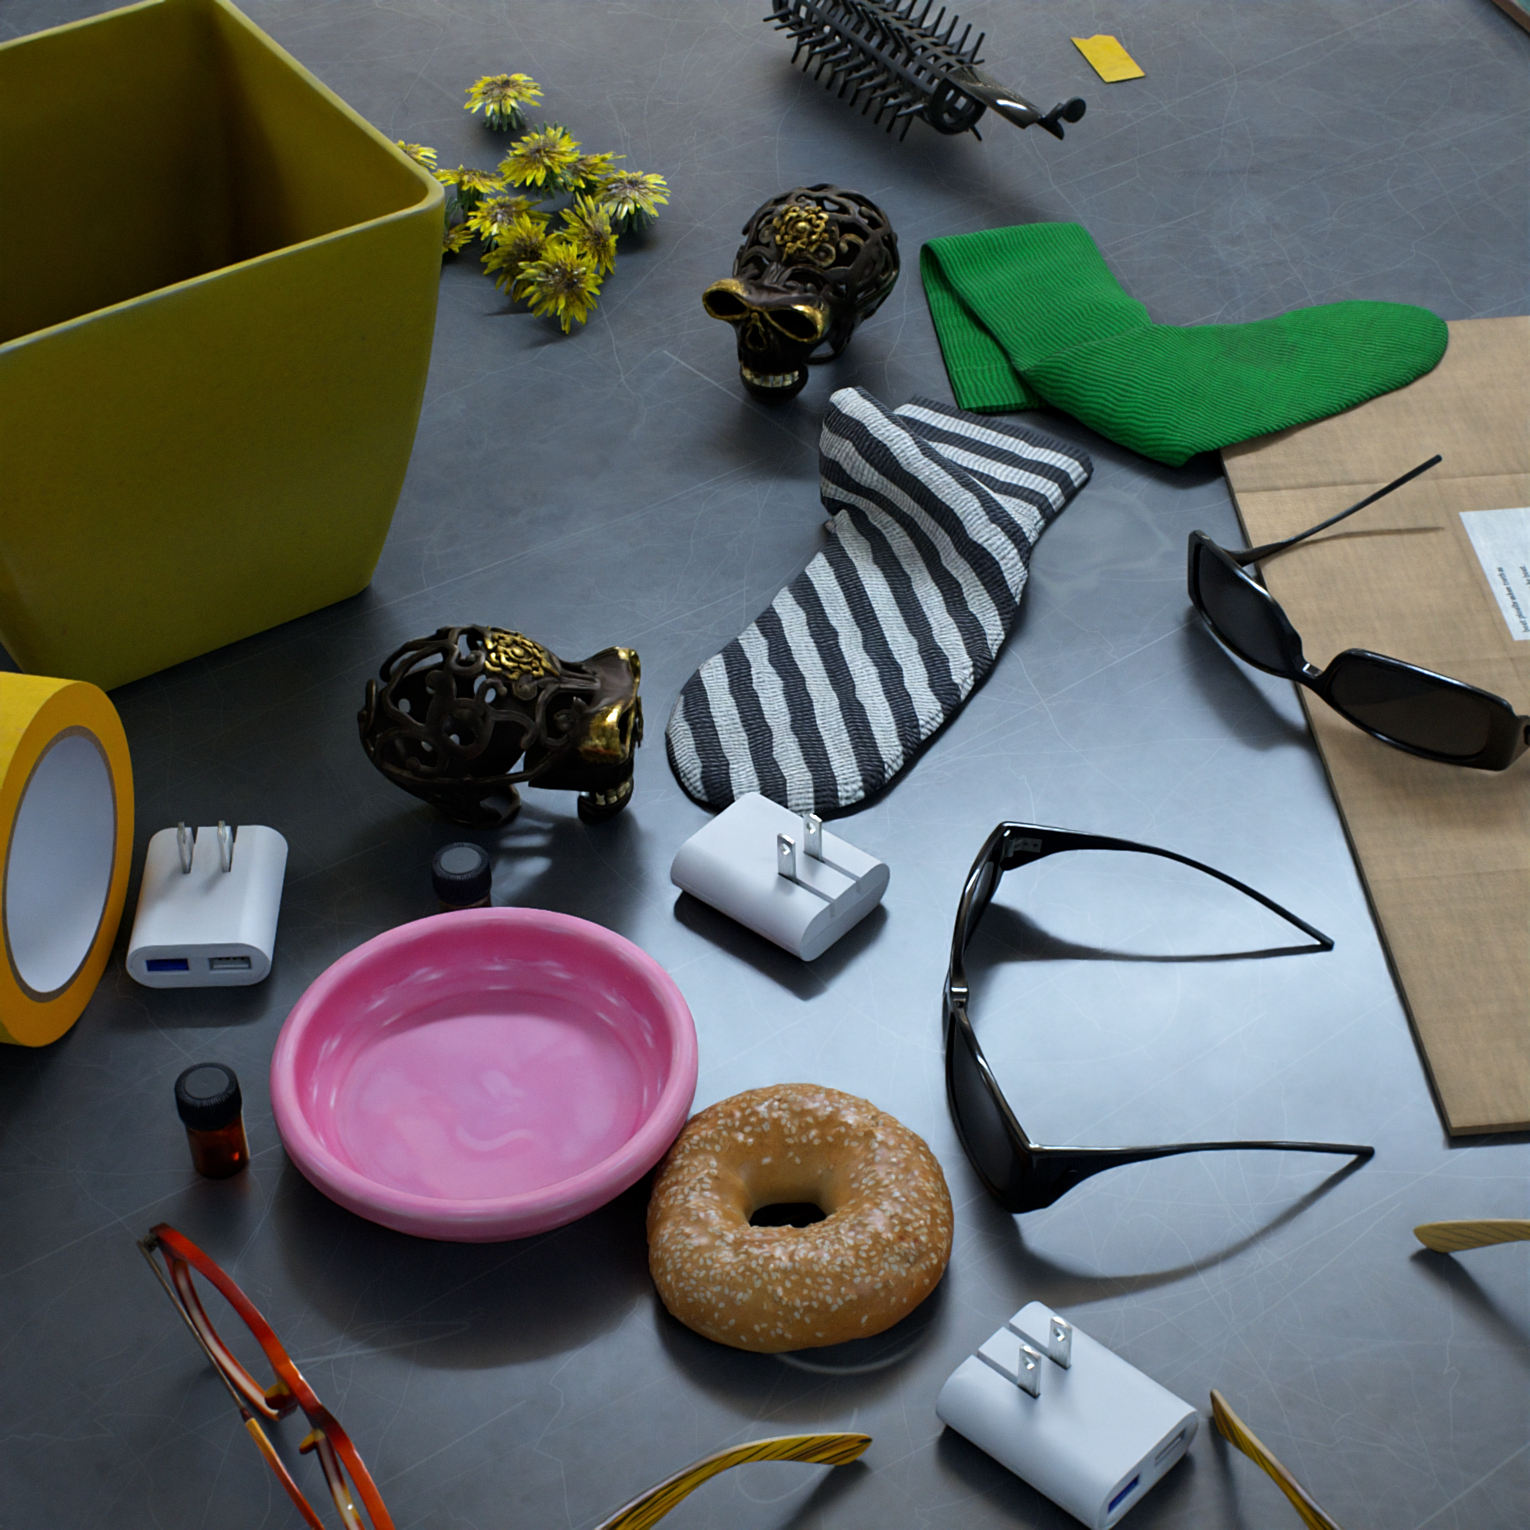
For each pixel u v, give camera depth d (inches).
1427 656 40.85
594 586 42.78
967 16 55.53
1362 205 50.13
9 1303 33.23
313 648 41.87
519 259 48.15
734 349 47.31
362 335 38.89
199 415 38.24
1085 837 36.94
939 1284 33.12
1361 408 45.34
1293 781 39.26
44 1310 33.15
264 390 38.59
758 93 53.52
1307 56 54.06
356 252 37.94
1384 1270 33.11
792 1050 35.84
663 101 53.39
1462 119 52.22
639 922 37.57
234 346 37.79
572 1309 32.98
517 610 42.41
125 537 38.99
